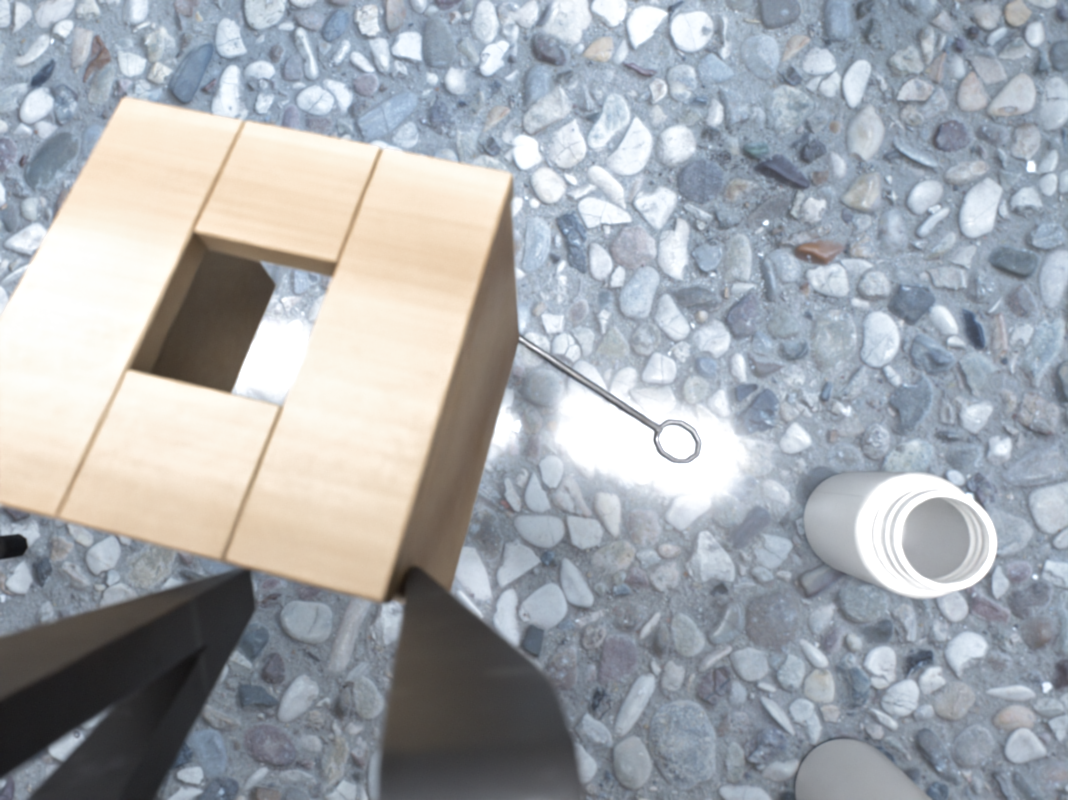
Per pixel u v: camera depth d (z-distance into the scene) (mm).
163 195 152
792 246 353
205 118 159
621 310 356
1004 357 340
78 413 135
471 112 372
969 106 353
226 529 127
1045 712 322
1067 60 352
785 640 334
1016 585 329
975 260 345
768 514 340
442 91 375
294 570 124
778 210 355
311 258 147
